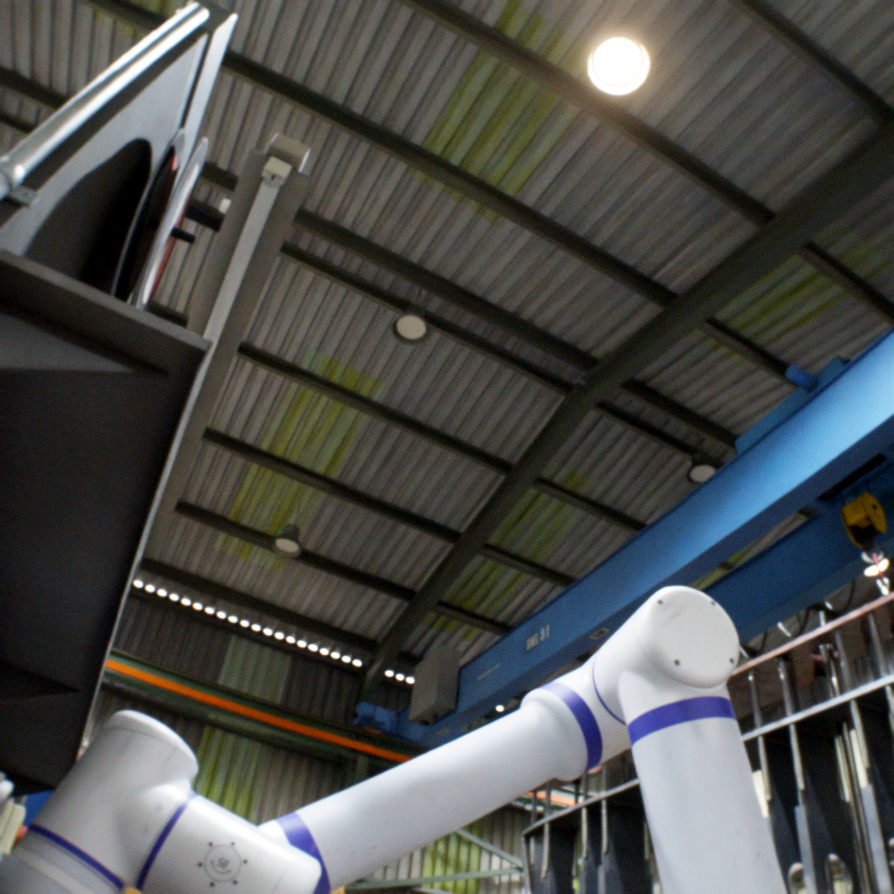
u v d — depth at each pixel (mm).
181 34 691
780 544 7101
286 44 5836
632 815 4031
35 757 1367
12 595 829
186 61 723
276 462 9501
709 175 6155
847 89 5042
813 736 3113
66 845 544
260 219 1070
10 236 488
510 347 8600
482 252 7514
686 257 7018
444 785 823
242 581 10945
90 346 506
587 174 6497
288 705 11180
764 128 5669
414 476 9790
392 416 9080
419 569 10802
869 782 2635
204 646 10995
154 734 634
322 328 8412
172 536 10422
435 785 820
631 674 864
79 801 573
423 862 10712
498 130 6238
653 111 5798
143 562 10573
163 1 5648
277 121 6538
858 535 5562
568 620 7813
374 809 782
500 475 9803
